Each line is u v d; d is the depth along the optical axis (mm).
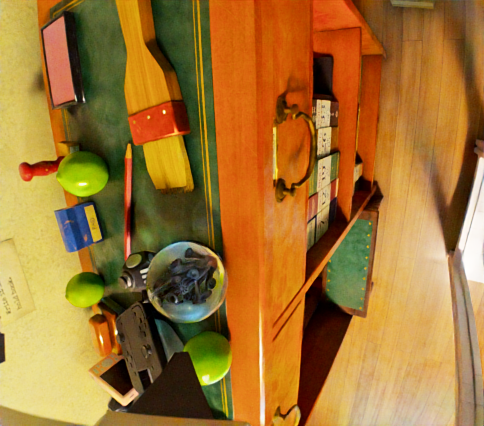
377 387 1298
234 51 223
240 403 357
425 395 1175
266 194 257
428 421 1199
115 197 366
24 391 436
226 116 245
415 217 1012
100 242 422
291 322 424
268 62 226
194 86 252
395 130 967
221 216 281
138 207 346
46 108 421
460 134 863
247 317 303
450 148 891
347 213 699
